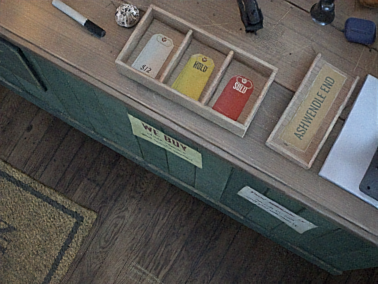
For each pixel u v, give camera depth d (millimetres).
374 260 1327
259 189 1296
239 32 1100
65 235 1912
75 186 1960
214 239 1922
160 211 1943
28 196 1944
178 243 1918
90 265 1900
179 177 1740
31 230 1915
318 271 1897
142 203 1948
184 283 1888
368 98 1058
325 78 1073
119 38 1096
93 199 1951
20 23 1104
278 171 1039
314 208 1029
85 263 1901
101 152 1988
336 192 1030
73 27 1102
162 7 1112
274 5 1114
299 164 1034
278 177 1036
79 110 1620
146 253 1910
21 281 1875
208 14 1109
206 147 1054
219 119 1022
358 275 1894
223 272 1897
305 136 1047
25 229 1916
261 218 1625
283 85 1077
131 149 1736
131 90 1072
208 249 1914
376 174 1015
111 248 1913
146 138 1426
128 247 1914
